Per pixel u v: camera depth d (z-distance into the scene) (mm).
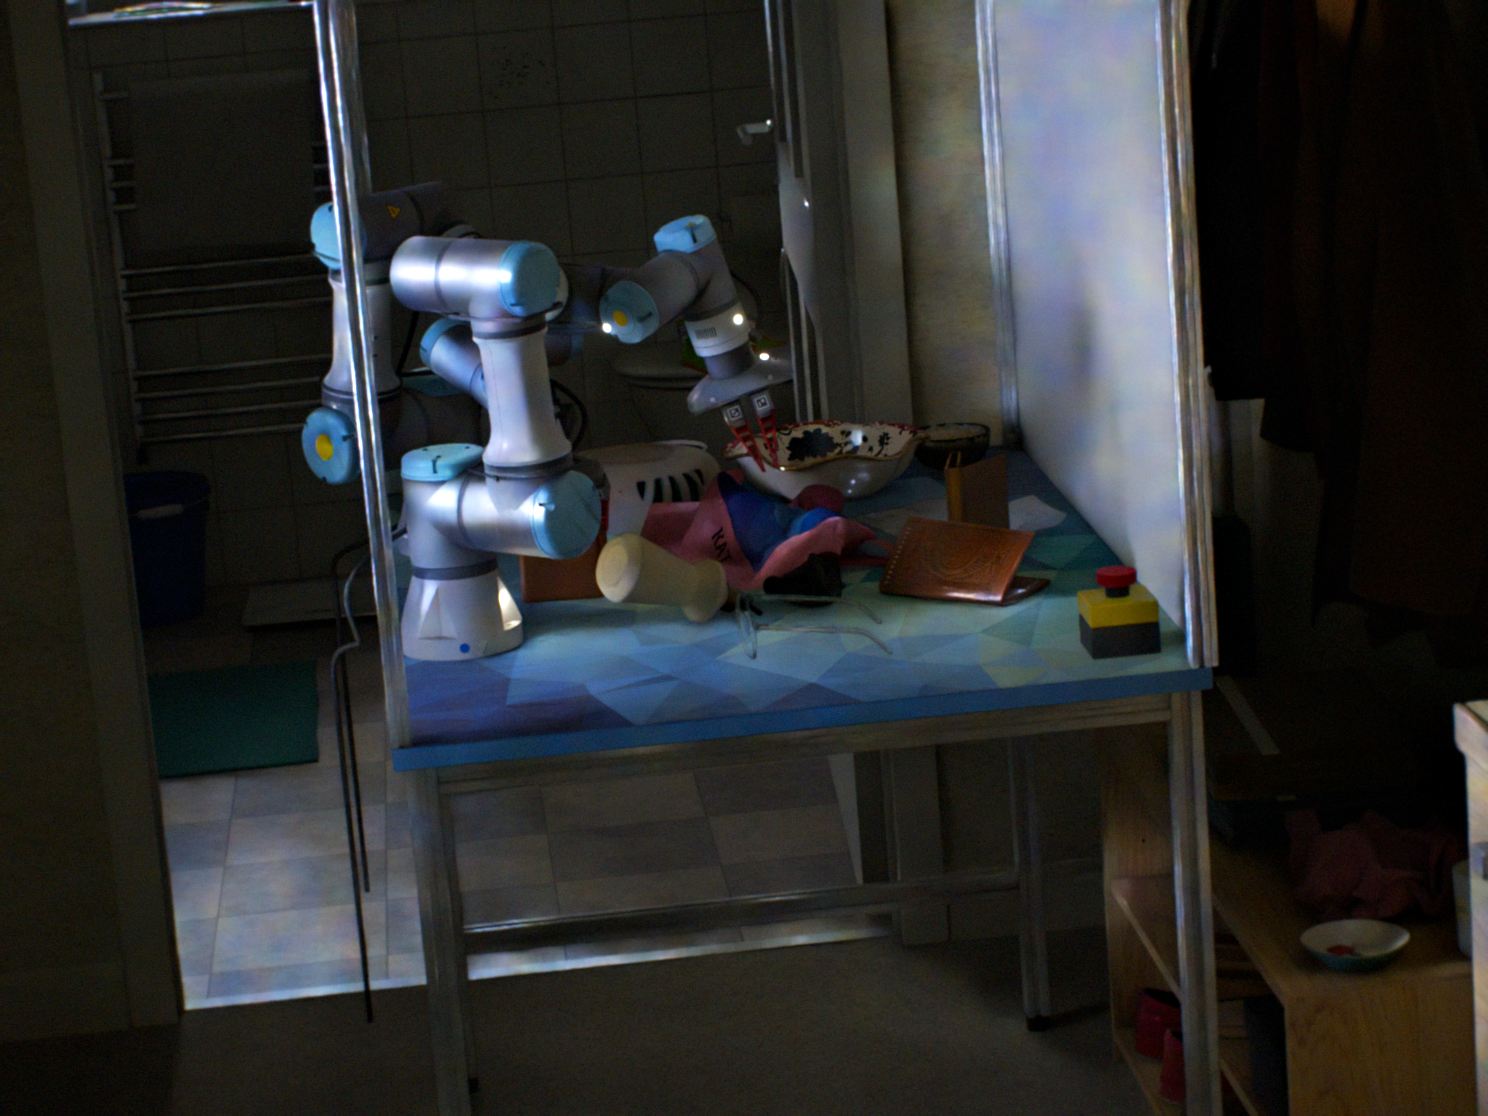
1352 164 3742
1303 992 3617
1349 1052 3625
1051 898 5152
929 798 5104
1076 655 3654
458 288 3696
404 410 4219
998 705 3563
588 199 7494
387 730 6435
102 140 7299
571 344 4115
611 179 7489
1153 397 3739
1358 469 3836
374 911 5476
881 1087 4645
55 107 4782
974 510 4053
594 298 3871
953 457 4109
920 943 5150
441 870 3556
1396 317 3720
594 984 5095
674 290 3854
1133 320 3806
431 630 3833
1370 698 4214
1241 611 4887
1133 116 3700
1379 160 3739
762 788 5928
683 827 5759
